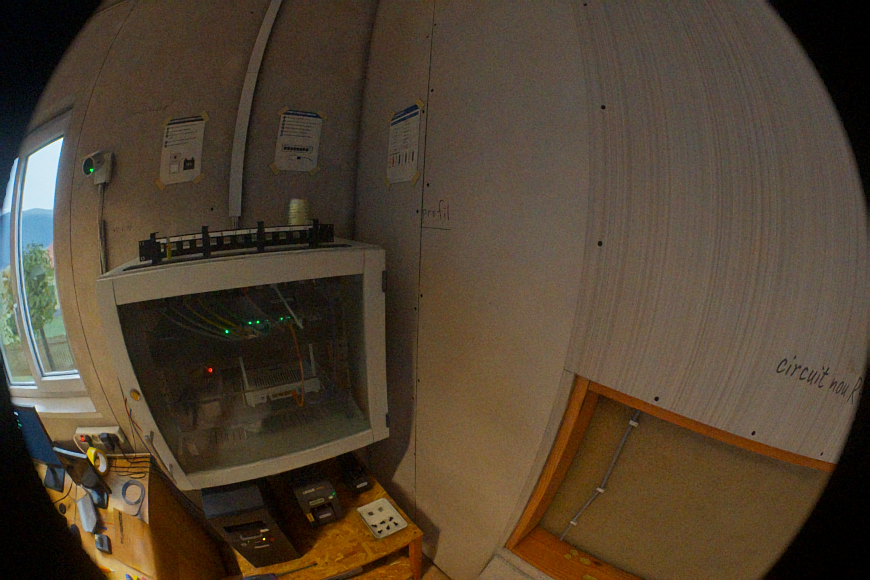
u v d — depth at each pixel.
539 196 0.426
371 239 0.887
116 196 0.408
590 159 0.346
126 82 0.279
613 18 0.231
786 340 0.134
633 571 0.333
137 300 0.279
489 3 0.395
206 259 0.384
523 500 0.501
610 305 0.355
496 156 0.479
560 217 0.403
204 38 0.418
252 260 0.413
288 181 0.794
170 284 0.321
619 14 0.219
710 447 0.285
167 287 0.318
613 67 0.271
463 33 0.473
